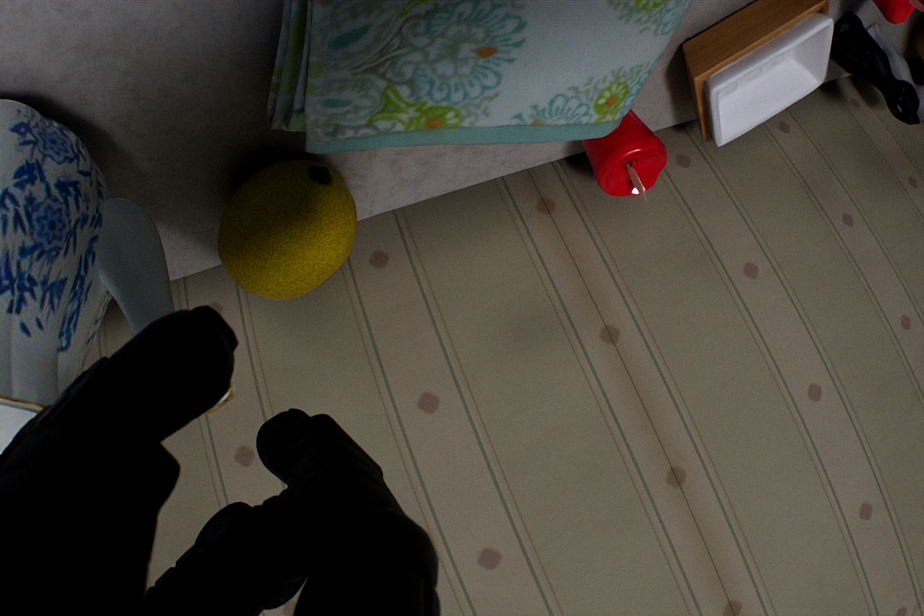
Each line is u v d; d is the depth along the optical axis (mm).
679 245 402
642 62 278
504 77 258
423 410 341
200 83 241
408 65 239
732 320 370
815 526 285
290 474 88
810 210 419
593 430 333
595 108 293
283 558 75
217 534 79
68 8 174
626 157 340
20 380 139
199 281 384
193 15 209
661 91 391
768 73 375
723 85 320
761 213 417
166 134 257
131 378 66
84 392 53
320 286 385
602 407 341
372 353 360
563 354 360
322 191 280
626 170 361
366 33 202
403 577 58
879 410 325
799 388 340
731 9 334
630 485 313
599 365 356
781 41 309
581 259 396
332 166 332
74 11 177
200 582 71
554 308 377
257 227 269
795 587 263
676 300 379
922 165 449
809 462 311
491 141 292
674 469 317
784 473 309
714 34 334
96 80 210
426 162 364
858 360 347
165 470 58
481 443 330
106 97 220
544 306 378
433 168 372
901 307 368
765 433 325
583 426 334
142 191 282
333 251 288
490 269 392
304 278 287
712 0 321
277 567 75
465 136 283
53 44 183
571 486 314
